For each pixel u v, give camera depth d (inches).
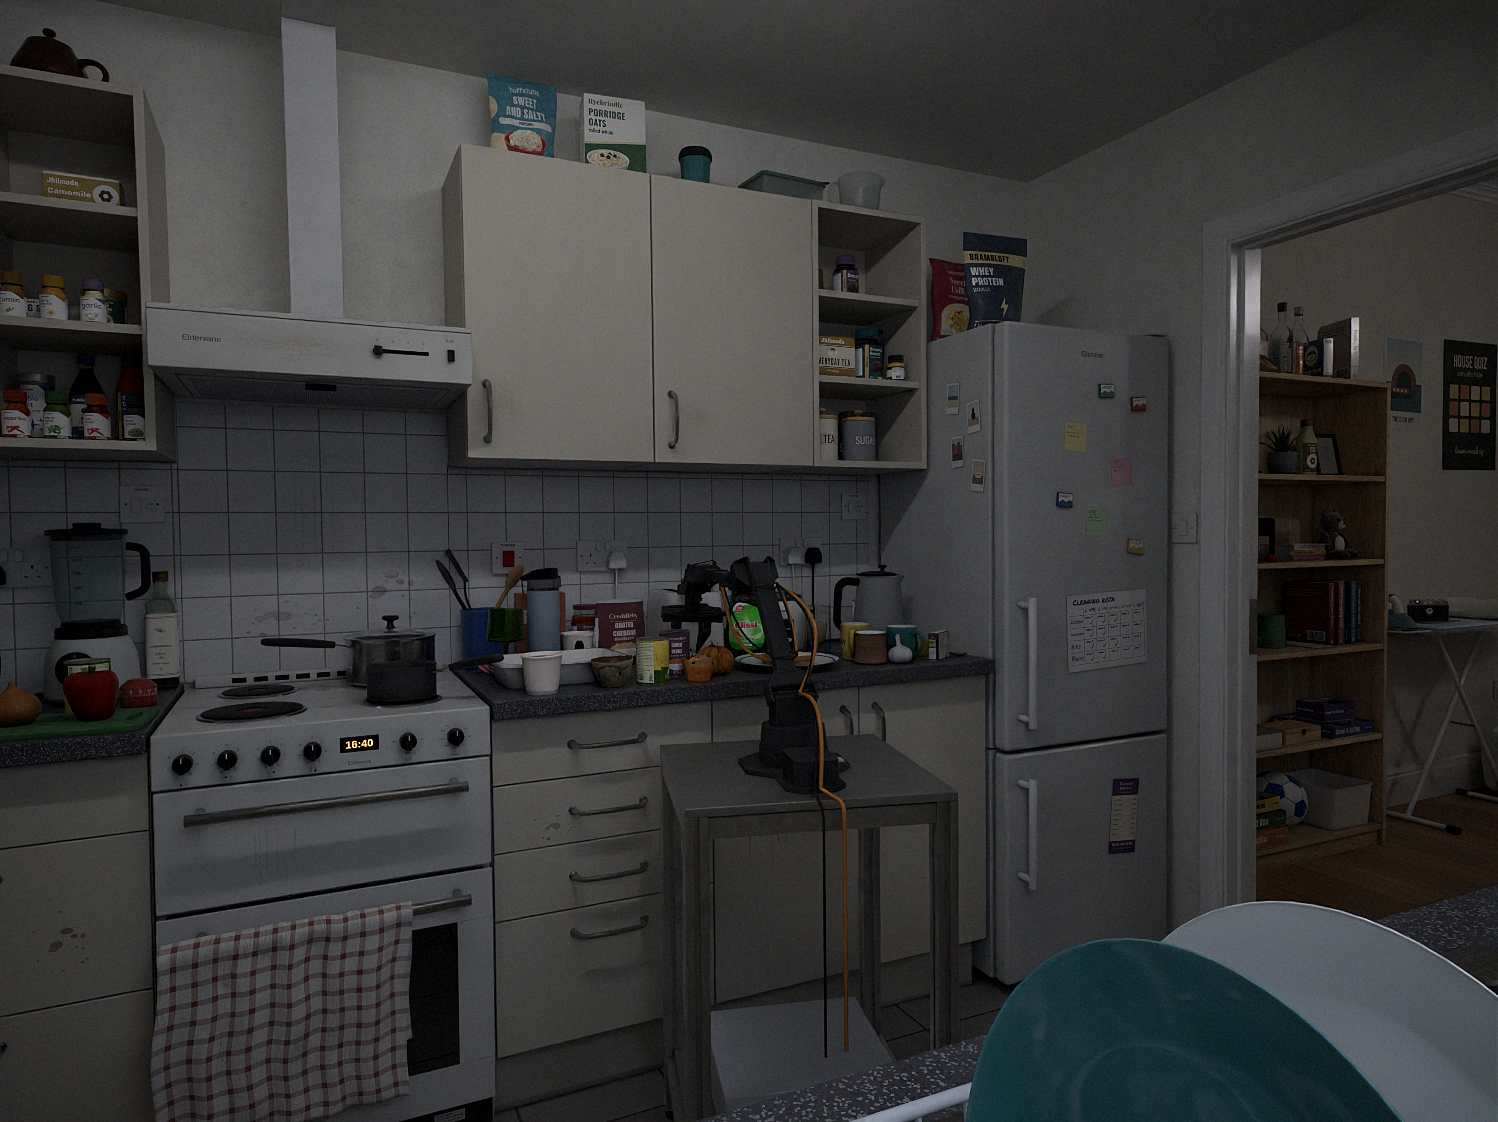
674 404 94.64
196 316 72.02
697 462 95.87
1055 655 100.50
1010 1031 14.40
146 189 75.15
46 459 83.13
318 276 83.80
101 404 76.44
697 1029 62.32
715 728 86.27
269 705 76.38
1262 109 97.85
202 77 87.43
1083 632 102.04
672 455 94.69
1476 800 169.90
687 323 95.02
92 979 66.36
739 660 93.74
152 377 75.61
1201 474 104.45
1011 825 98.50
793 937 90.35
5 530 81.76
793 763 65.19
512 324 87.58
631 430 92.78
